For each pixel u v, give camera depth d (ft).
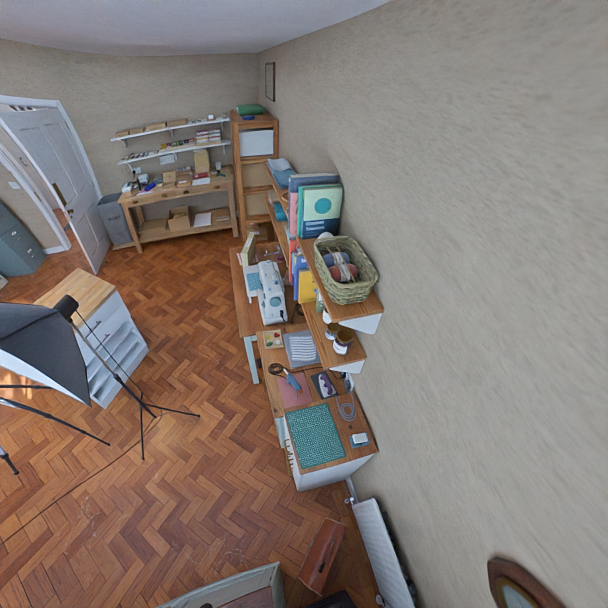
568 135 1.017
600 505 1.124
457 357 2.139
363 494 5.091
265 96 8.360
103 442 5.981
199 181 10.953
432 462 2.583
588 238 1.014
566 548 1.299
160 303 10.032
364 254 3.457
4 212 9.841
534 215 1.253
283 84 6.040
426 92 1.811
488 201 1.567
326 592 4.397
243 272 7.702
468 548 2.046
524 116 1.169
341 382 5.326
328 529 4.598
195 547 4.794
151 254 12.155
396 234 2.802
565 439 1.211
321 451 3.975
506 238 1.488
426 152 2.048
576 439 1.162
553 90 1.041
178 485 5.723
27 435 6.073
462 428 2.102
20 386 4.951
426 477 2.705
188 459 6.251
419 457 2.851
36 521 4.937
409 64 1.883
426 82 1.773
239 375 8.179
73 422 6.431
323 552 4.231
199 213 13.555
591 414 1.091
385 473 3.871
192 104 9.942
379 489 4.177
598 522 1.146
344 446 4.047
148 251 12.318
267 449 6.666
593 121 0.943
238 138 7.301
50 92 8.155
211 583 4.360
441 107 1.717
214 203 13.728
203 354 8.609
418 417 2.838
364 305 3.346
